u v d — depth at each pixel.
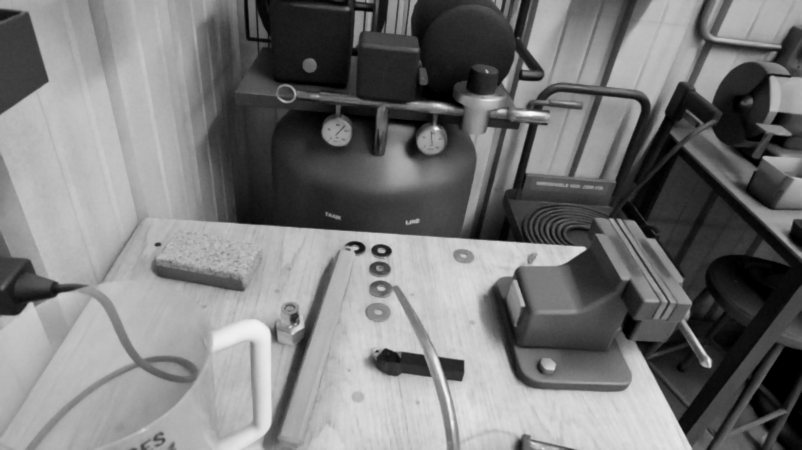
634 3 1.185
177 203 0.856
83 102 0.543
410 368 0.539
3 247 0.363
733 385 1.116
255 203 1.464
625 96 1.255
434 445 0.481
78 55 0.528
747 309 1.231
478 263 0.712
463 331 0.604
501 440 0.493
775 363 1.797
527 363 0.557
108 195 0.613
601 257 0.561
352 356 0.555
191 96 0.888
